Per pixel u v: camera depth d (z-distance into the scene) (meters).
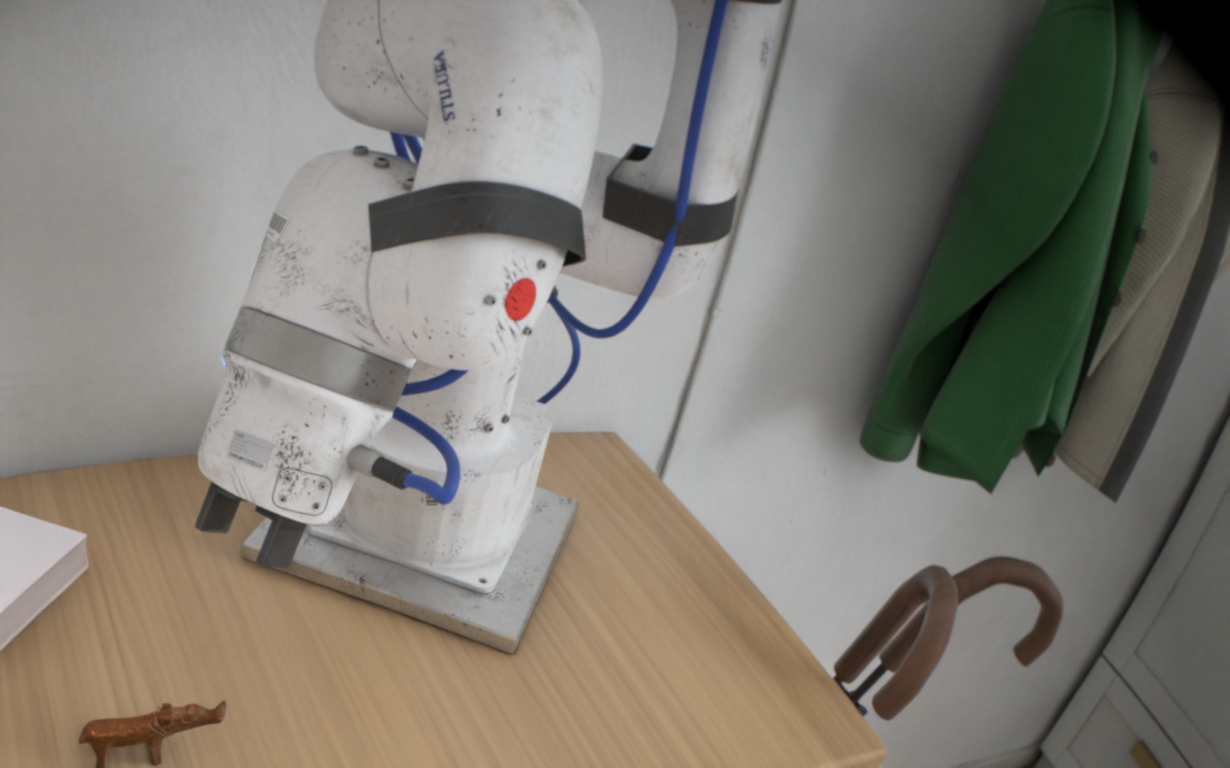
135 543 0.667
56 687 0.572
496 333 0.355
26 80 0.508
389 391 0.403
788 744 0.605
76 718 0.558
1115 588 1.450
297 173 0.376
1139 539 1.355
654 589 0.696
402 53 0.309
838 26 0.585
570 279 0.740
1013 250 0.653
